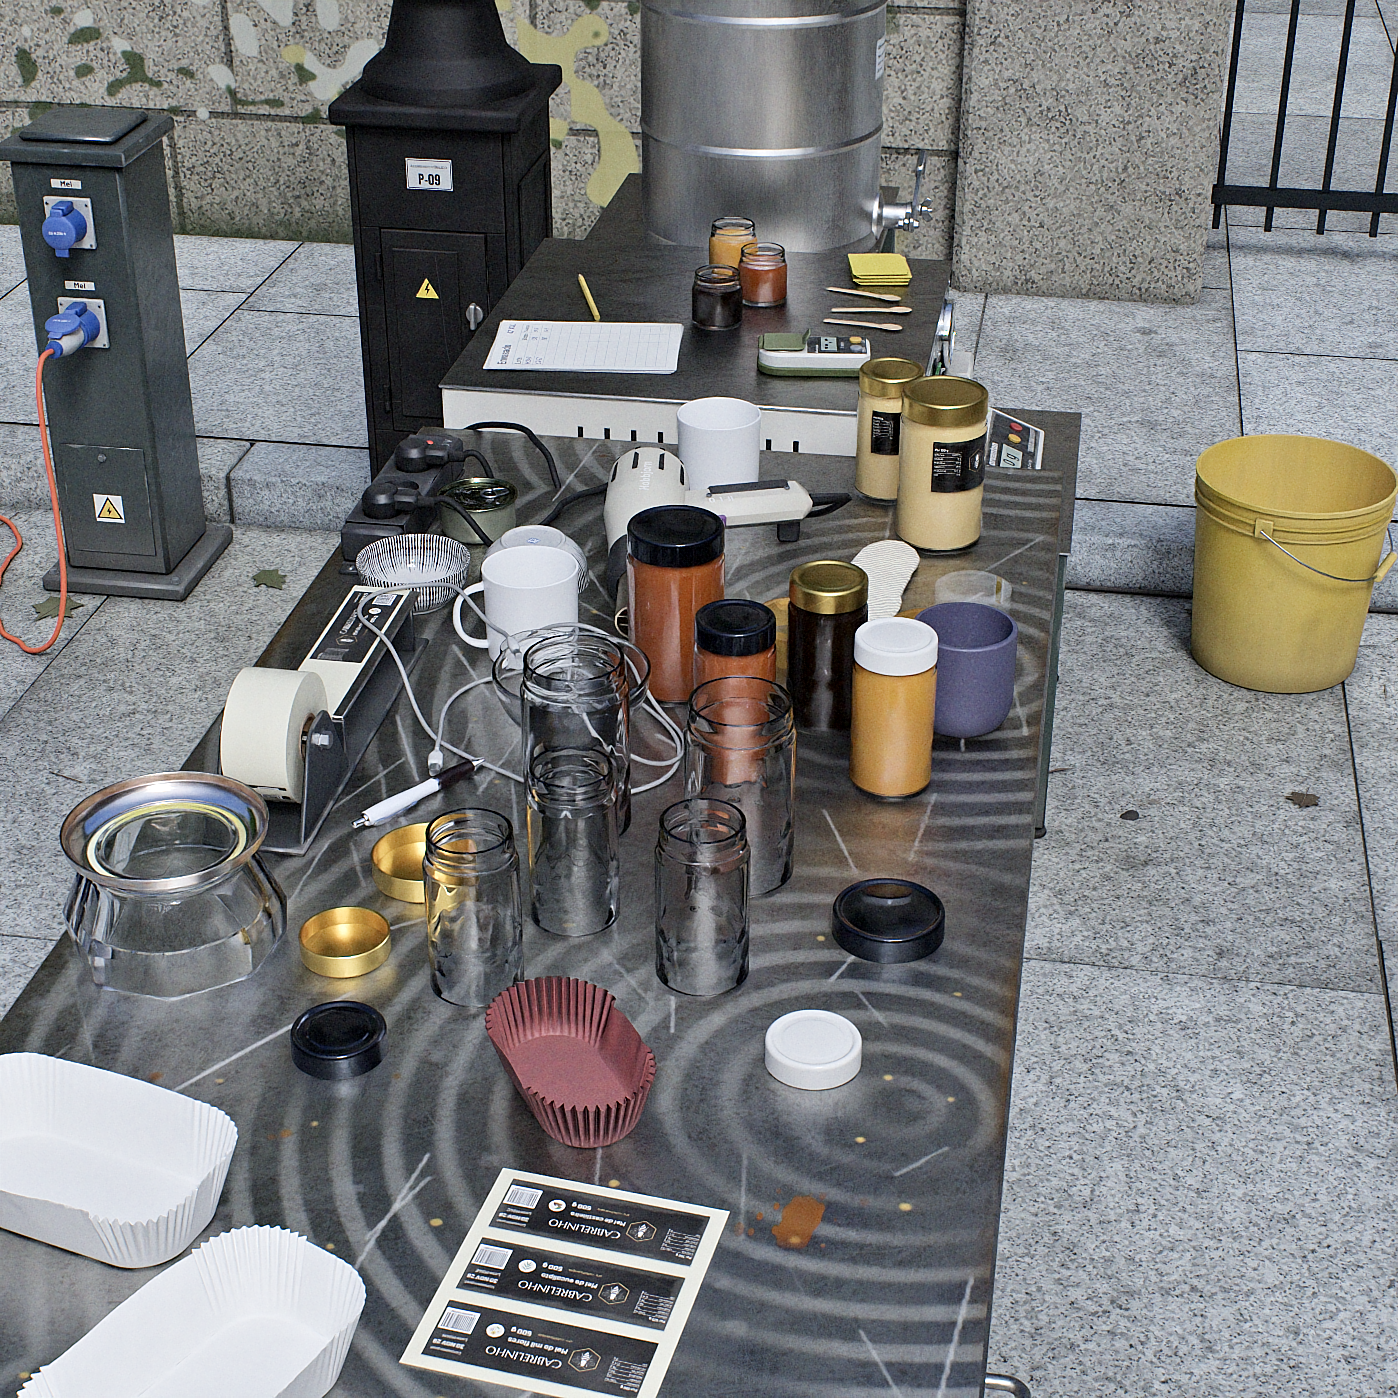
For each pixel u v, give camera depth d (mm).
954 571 2249
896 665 1820
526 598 2033
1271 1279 2615
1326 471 3867
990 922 1737
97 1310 1387
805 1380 1339
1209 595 3776
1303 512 3601
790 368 2603
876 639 1839
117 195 3749
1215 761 3597
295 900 1762
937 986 1667
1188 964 3136
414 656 2086
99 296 3842
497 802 1883
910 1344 1363
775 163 3083
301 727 1824
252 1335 1368
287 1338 1366
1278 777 3556
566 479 2437
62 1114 1517
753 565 2260
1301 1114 2864
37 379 3710
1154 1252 2653
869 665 1830
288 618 2163
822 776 1918
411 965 1689
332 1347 1300
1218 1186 2750
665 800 1886
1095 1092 2901
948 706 1943
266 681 1816
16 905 3257
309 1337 1367
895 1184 1484
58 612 4025
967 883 1782
